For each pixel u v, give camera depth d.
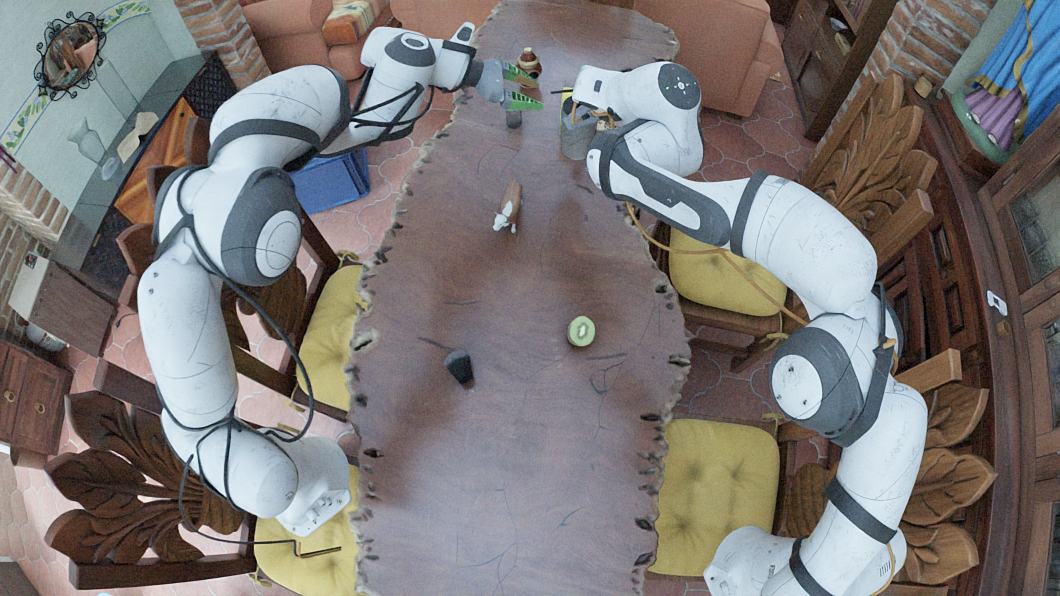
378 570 0.748
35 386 1.295
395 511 0.798
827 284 0.394
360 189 1.973
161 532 0.635
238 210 0.359
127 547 0.517
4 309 1.262
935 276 1.004
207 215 0.359
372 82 0.640
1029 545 0.427
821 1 1.927
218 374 0.416
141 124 1.372
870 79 0.804
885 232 0.770
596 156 0.604
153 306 0.332
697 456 1.074
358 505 0.802
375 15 2.145
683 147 0.599
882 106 0.780
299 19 1.846
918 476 0.531
